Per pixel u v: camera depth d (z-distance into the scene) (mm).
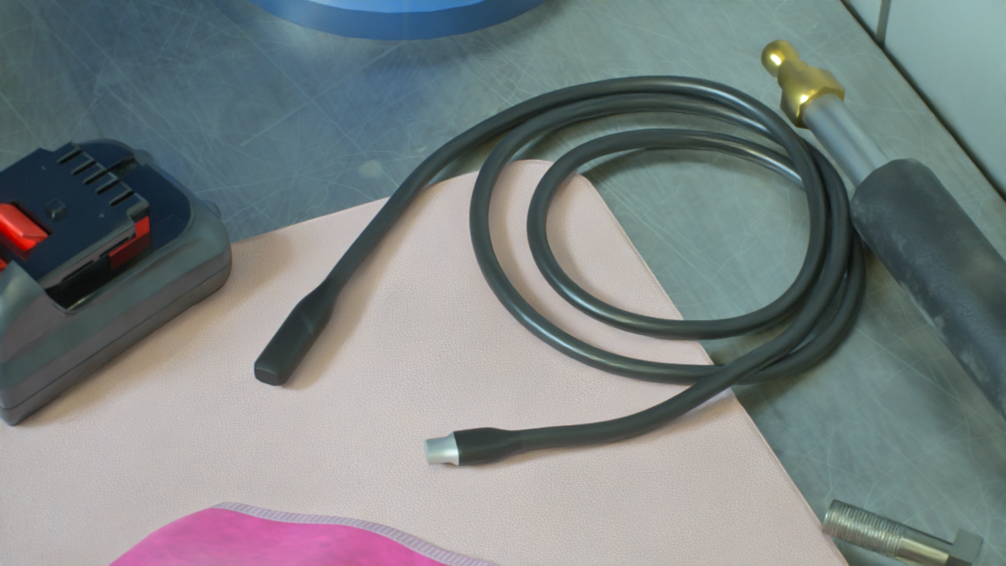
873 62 831
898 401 729
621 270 756
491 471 701
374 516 689
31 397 701
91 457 700
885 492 706
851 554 690
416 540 681
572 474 701
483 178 772
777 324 748
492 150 783
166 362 725
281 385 720
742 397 728
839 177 776
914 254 737
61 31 829
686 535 688
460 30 832
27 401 701
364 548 675
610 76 821
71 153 731
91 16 835
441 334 736
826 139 779
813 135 805
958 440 719
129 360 725
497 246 761
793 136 786
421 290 748
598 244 763
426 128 802
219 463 700
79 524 683
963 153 803
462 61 824
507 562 680
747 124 802
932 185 750
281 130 799
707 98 807
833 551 685
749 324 738
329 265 753
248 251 756
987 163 802
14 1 839
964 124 809
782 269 764
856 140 772
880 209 749
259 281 748
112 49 823
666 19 842
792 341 730
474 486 697
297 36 830
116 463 699
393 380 723
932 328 749
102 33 829
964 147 813
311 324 725
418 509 691
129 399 715
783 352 727
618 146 790
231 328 735
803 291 751
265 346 730
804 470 710
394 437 709
